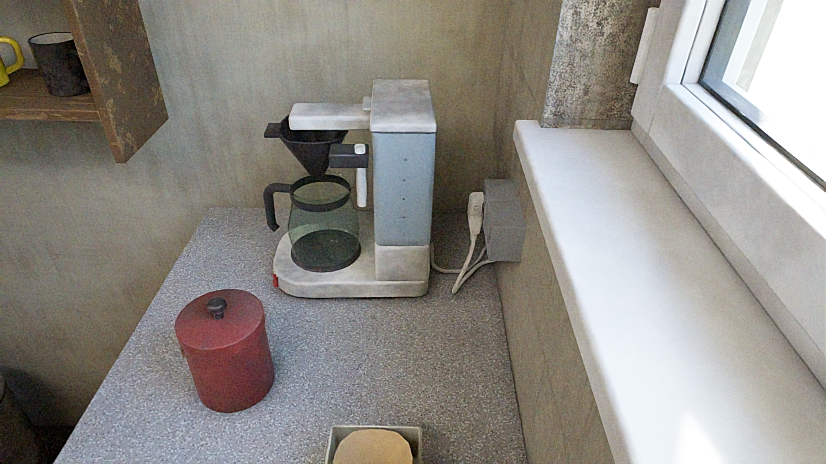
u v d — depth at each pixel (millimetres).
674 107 523
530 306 722
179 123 1121
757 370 367
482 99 1084
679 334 394
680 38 524
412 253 894
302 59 1040
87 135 1138
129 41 951
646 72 590
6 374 1597
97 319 1459
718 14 511
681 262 465
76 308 1436
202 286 971
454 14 989
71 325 1474
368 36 1013
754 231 395
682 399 346
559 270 474
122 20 927
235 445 714
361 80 1063
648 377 360
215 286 972
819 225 337
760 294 420
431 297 963
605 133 681
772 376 363
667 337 391
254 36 1015
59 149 1158
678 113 515
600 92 661
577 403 508
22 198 1233
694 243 488
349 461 641
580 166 605
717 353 379
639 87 607
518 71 853
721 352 380
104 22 875
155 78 1049
